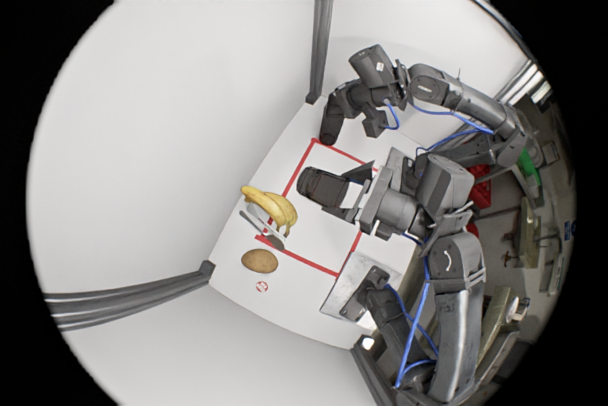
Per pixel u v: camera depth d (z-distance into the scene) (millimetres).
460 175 132
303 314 441
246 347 266
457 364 59
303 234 497
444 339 98
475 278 107
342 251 486
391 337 218
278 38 246
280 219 425
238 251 483
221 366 174
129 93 88
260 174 539
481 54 113
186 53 122
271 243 488
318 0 206
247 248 486
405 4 135
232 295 450
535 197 345
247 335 313
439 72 166
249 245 488
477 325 76
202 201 338
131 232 169
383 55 182
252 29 177
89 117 51
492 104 119
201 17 92
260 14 159
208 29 117
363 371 272
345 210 246
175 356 135
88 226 85
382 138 578
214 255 478
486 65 127
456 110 175
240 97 281
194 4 66
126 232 158
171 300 268
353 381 235
